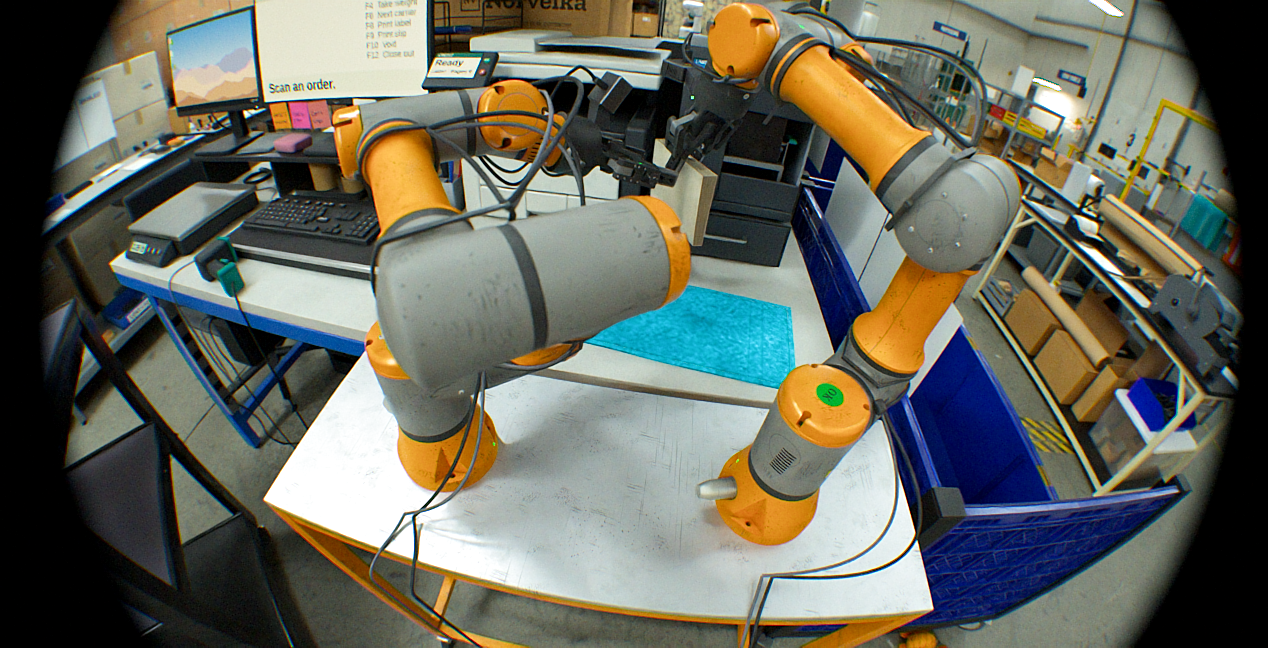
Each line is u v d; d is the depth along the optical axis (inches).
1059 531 21.88
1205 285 38.41
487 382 16.94
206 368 41.25
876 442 22.89
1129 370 62.22
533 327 8.42
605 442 21.65
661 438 22.20
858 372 16.19
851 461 21.77
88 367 44.85
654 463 20.95
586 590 15.63
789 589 16.14
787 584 16.33
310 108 36.81
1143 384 52.97
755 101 29.67
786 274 37.82
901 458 25.07
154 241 28.90
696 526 18.42
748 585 16.28
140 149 60.59
